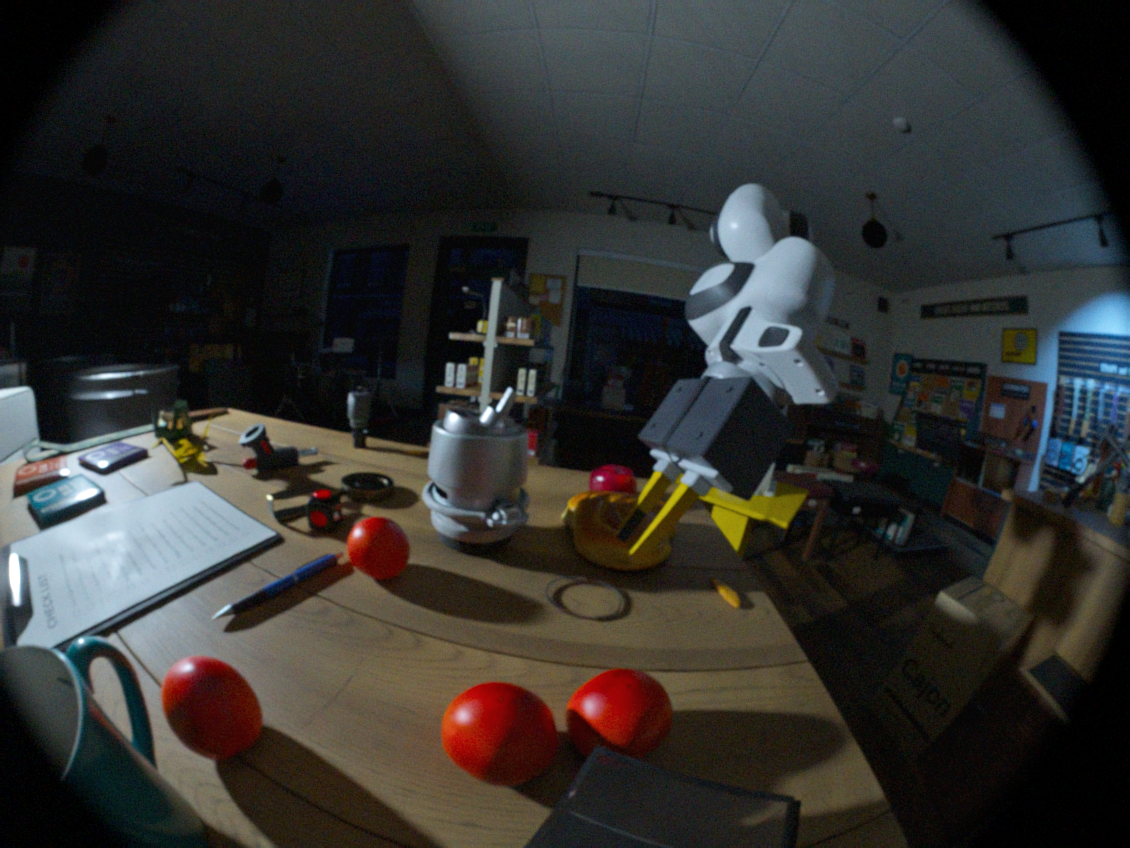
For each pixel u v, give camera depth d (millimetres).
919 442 1912
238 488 360
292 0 631
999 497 1463
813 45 783
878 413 4005
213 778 58
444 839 78
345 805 81
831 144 1521
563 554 362
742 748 129
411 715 149
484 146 2647
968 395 2207
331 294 4828
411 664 189
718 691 179
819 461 3775
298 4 678
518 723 118
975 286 1993
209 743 64
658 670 206
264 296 4851
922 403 2985
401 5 916
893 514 1579
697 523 461
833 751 105
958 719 300
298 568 243
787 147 1792
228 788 58
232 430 577
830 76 935
